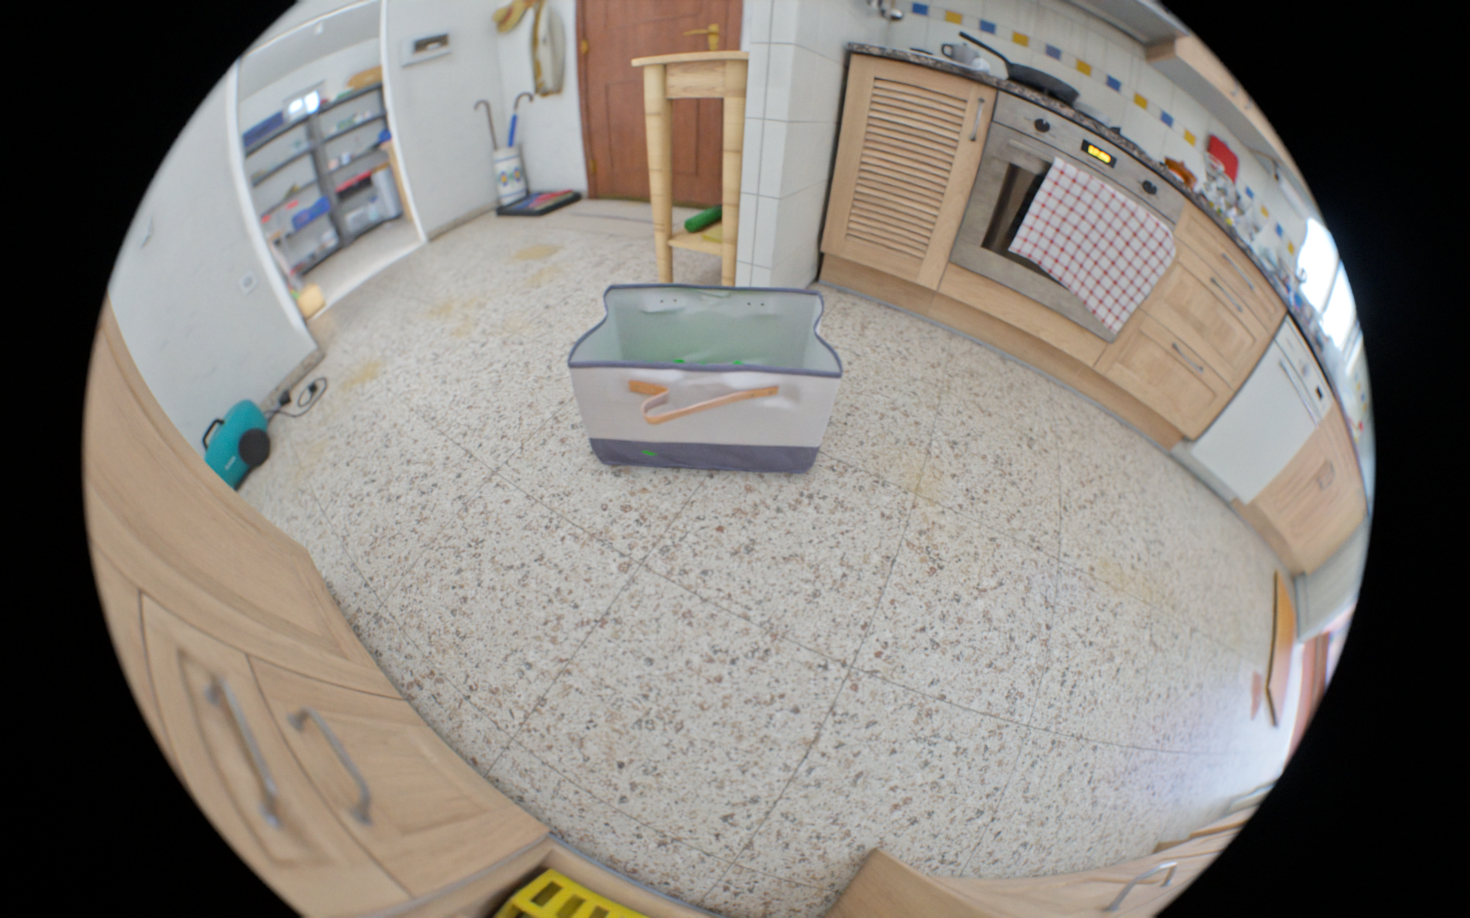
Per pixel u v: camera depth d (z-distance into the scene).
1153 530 0.722
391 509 0.707
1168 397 0.776
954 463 0.847
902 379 1.020
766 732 0.511
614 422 0.697
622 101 1.431
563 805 0.407
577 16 0.975
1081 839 0.260
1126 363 0.830
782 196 0.788
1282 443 0.390
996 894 0.148
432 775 0.267
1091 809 0.305
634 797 0.431
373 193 2.361
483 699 0.501
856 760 0.476
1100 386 0.989
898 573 0.683
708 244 1.068
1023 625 0.603
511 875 0.184
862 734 0.504
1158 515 0.753
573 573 0.663
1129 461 0.884
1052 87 0.419
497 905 0.175
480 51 1.114
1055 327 0.923
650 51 1.141
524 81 1.416
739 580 0.672
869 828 0.394
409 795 0.198
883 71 0.622
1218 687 0.349
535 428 0.867
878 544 0.720
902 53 0.534
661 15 0.944
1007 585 0.659
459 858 0.153
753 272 0.982
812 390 0.624
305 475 0.737
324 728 0.154
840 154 0.891
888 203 0.951
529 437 0.850
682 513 0.750
